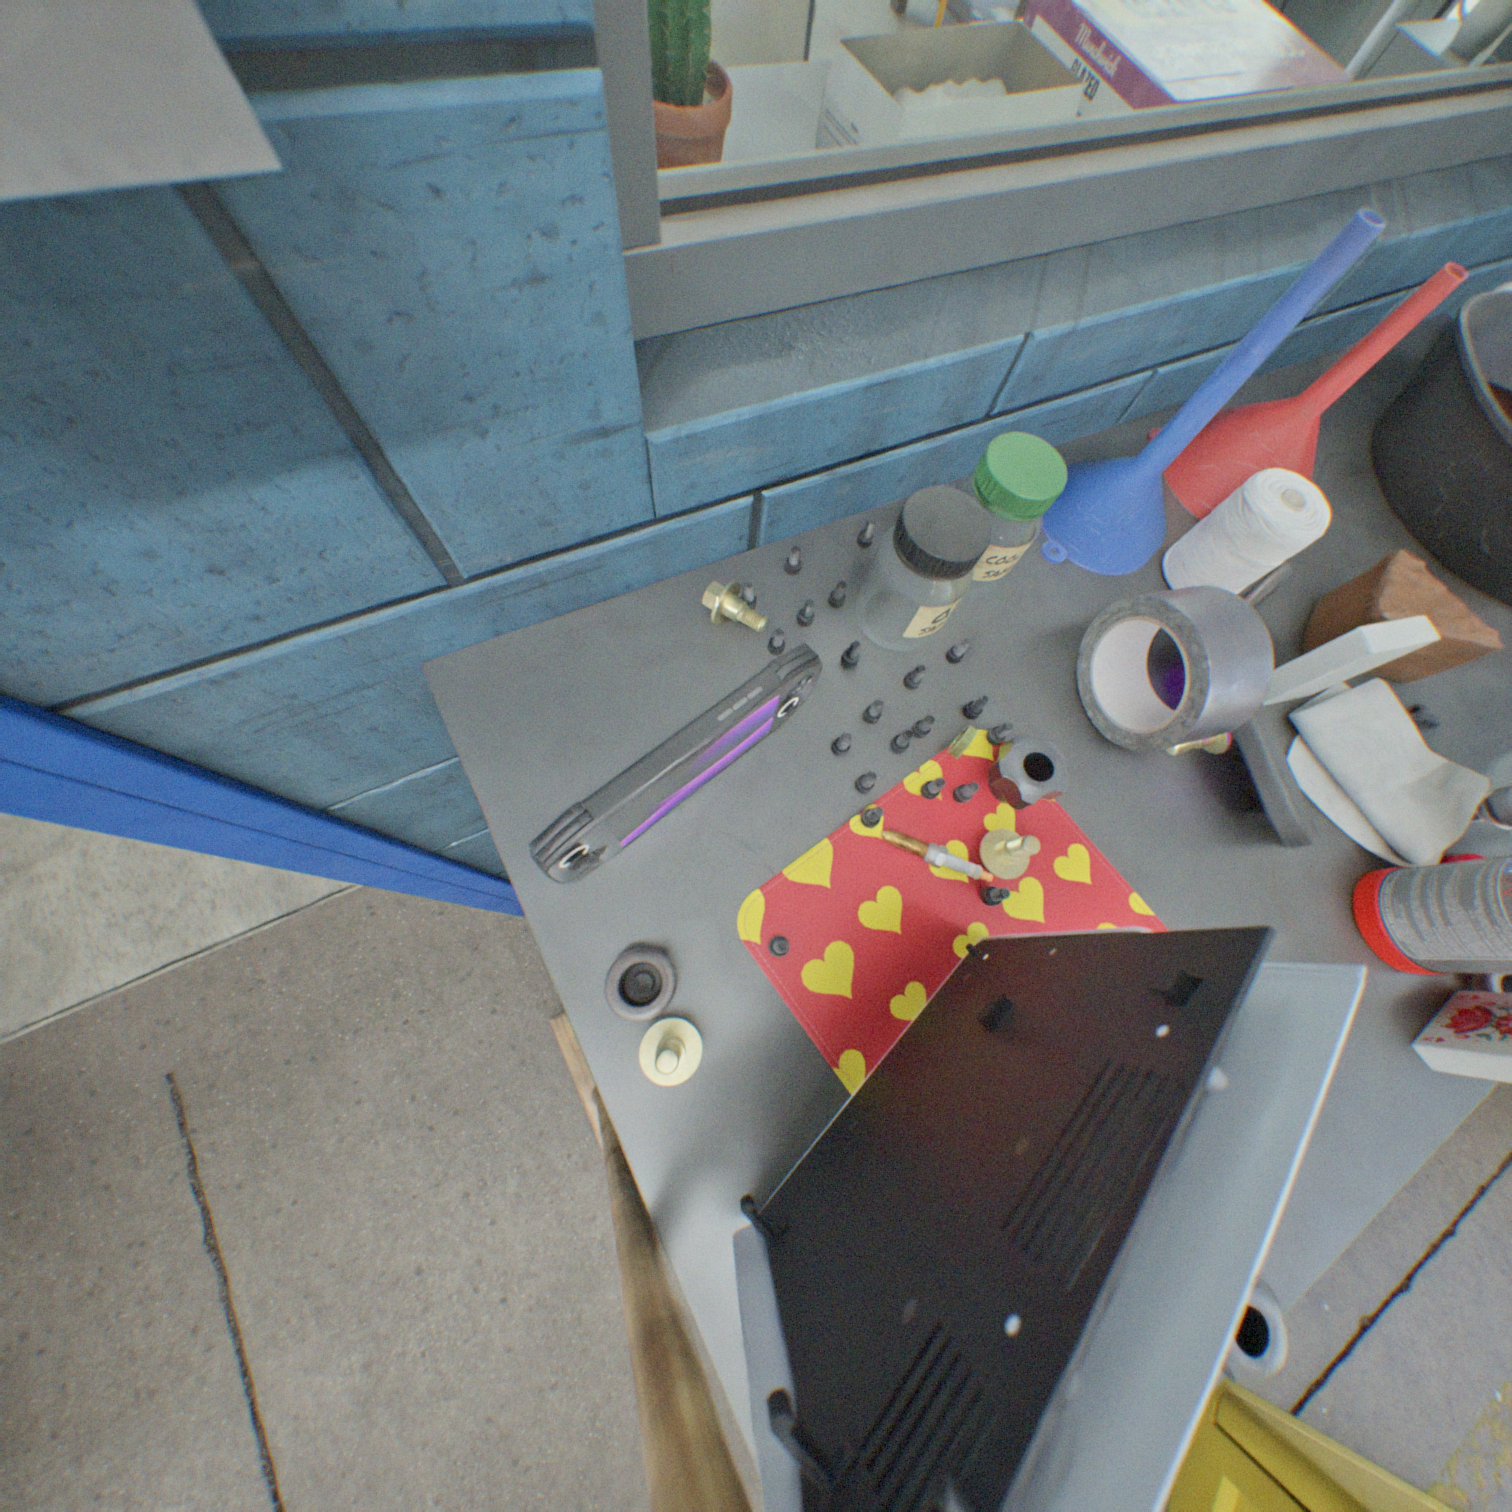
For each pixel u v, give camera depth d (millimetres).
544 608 382
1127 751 428
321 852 503
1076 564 481
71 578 229
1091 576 479
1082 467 476
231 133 124
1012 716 423
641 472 322
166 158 122
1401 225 508
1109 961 224
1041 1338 127
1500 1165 1277
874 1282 184
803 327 349
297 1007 1031
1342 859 426
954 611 446
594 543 358
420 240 191
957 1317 149
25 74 107
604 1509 883
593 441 289
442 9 152
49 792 301
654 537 373
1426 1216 1211
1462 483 510
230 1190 937
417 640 351
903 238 348
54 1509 800
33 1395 832
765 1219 282
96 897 1039
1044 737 421
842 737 371
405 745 443
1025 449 371
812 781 383
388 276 195
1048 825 395
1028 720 424
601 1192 1011
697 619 410
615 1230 325
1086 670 424
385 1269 935
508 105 174
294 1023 1023
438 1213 968
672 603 411
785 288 339
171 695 300
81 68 109
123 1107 951
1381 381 637
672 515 370
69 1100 943
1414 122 479
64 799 311
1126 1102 161
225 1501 827
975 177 350
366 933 1085
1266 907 404
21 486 197
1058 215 388
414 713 413
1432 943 369
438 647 366
